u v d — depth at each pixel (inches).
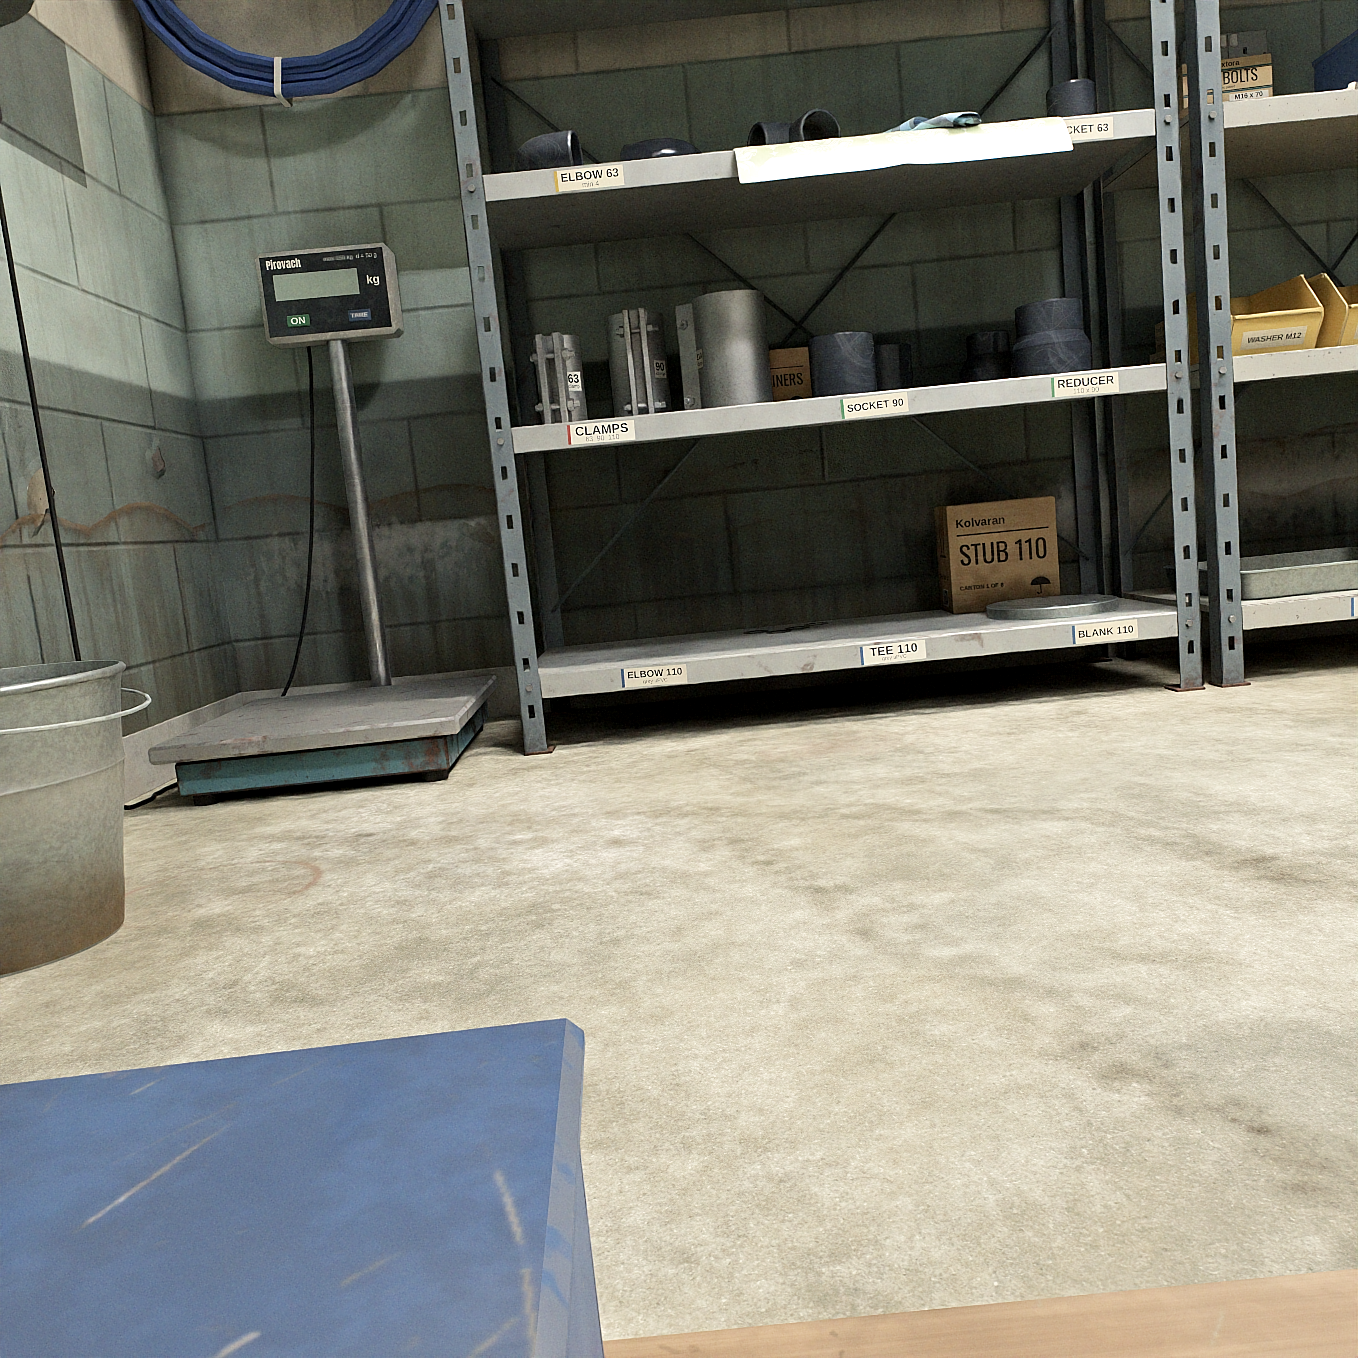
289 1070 8.00
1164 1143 23.68
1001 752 61.10
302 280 81.79
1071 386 71.03
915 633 74.98
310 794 67.92
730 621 90.45
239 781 67.12
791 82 85.57
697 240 86.90
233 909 46.40
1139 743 60.03
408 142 85.85
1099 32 84.77
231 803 67.56
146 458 78.51
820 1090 27.24
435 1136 6.90
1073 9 83.45
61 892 41.86
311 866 51.80
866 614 90.48
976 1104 25.92
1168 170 69.49
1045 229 87.02
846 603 90.36
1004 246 87.14
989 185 81.01
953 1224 21.71
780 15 84.99
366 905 45.20
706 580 90.04
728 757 66.75
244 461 88.61
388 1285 5.54
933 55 85.42
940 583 88.65
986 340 81.92
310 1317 5.36
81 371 70.88
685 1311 20.03
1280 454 89.23
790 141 73.18
